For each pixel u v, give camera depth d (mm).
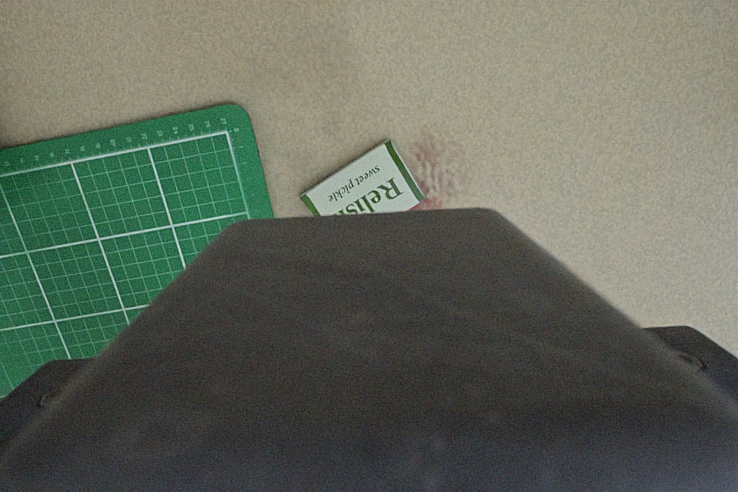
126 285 277
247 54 242
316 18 236
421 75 243
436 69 242
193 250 269
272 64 243
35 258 273
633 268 269
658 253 266
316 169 258
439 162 255
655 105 244
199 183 258
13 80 248
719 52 236
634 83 241
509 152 252
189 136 251
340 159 256
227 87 247
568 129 248
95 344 289
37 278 277
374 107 248
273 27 238
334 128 251
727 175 253
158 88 248
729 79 239
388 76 243
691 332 59
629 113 245
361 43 239
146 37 241
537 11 233
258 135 253
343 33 238
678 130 247
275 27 238
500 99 245
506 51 238
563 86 242
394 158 249
